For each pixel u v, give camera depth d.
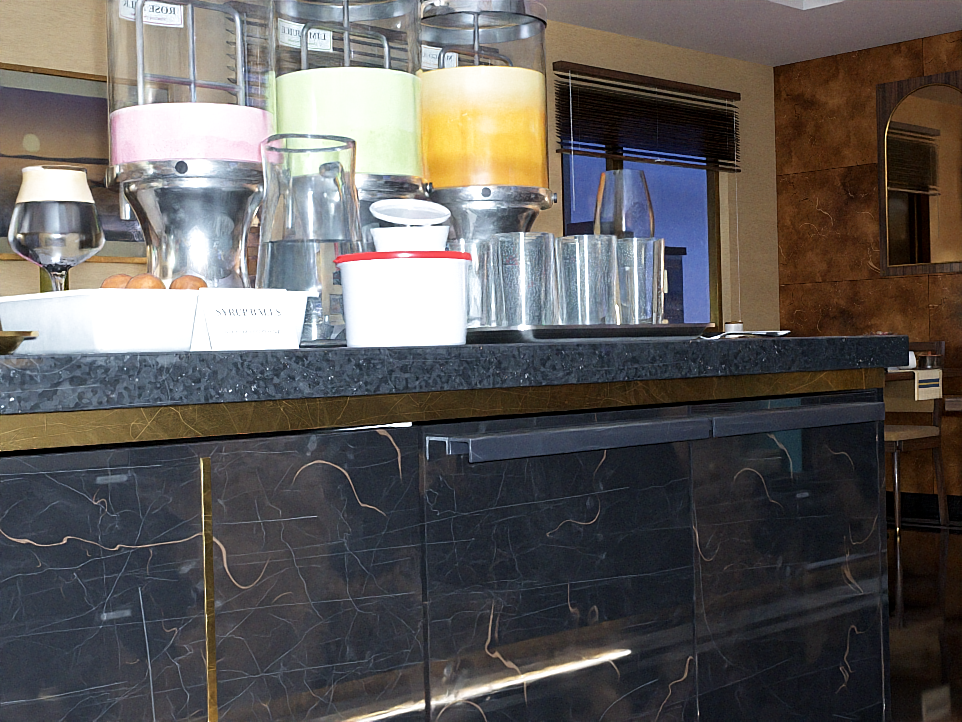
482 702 1.270
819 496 1.657
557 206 6.508
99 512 1.008
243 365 1.066
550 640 1.333
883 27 6.835
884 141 7.226
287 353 1.094
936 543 6.066
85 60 4.852
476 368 1.236
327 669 1.148
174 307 1.139
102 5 4.900
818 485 1.656
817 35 6.975
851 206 7.407
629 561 1.415
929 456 7.118
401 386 1.175
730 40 7.037
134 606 1.026
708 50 7.263
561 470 1.347
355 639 1.169
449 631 1.243
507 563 1.295
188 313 1.149
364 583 1.177
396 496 1.202
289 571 1.123
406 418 1.210
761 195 7.644
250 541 1.098
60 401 0.961
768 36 6.968
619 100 6.791
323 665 1.146
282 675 1.117
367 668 1.178
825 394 1.683
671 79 7.111
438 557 1.235
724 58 7.426
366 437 1.180
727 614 1.528
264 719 1.105
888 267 7.235
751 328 7.563
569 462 1.355
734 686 1.535
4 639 0.957
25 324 1.170
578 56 6.623
